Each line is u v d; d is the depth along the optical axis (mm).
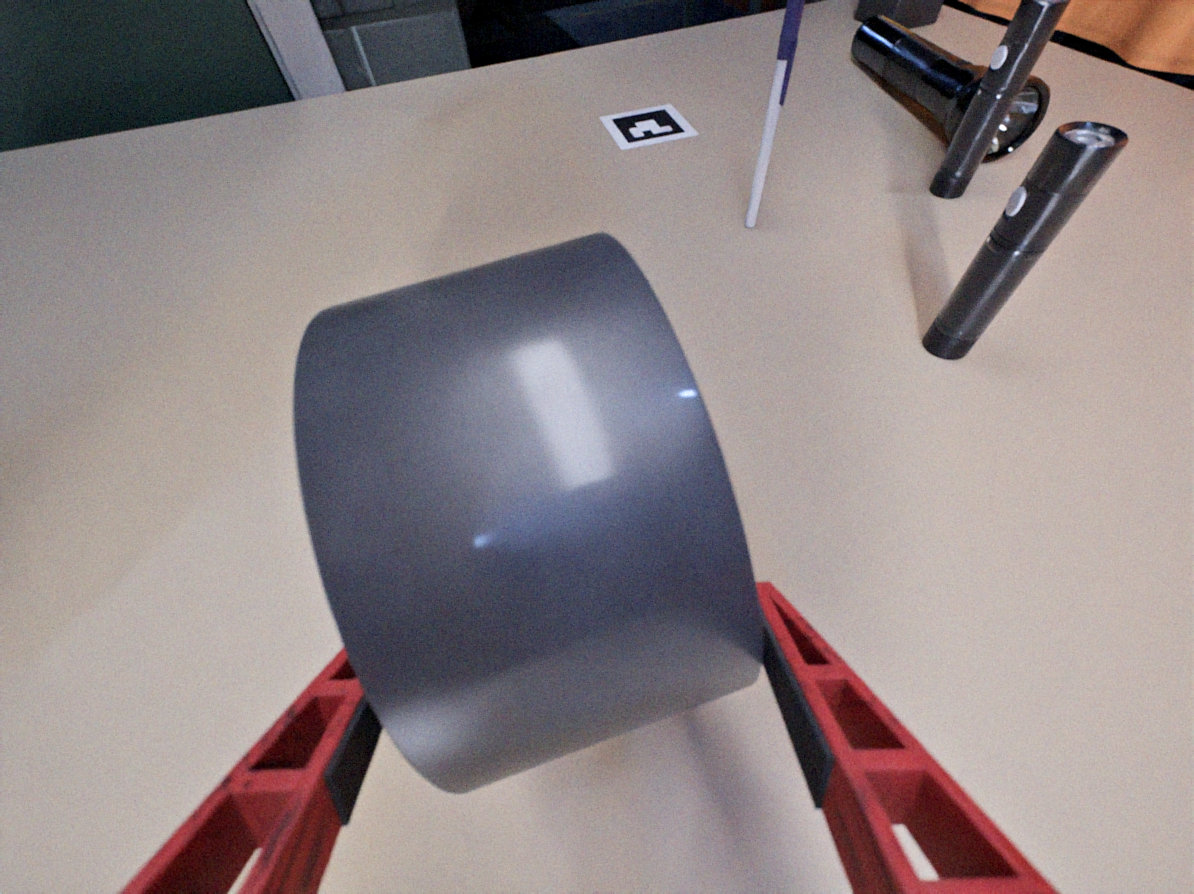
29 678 215
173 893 58
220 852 64
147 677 213
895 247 357
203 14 574
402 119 543
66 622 229
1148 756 177
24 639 226
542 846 171
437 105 560
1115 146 197
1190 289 314
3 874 177
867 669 198
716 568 74
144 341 345
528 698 76
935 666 197
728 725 189
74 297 380
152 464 280
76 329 357
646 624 75
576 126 508
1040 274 331
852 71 546
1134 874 160
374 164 484
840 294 331
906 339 303
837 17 651
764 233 378
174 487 270
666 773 181
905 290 330
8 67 554
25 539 257
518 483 71
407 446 72
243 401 305
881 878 57
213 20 580
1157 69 497
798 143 458
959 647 201
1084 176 205
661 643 77
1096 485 239
